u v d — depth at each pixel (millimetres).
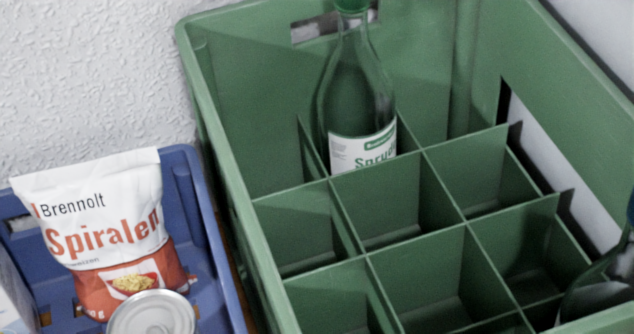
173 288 793
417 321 788
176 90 801
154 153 698
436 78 862
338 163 798
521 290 803
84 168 690
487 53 801
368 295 739
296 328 496
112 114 796
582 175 688
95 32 726
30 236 800
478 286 736
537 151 810
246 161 857
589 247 762
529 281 809
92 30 723
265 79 786
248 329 810
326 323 762
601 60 652
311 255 846
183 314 689
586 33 662
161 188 714
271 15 736
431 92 874
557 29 667
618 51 625
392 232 863
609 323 482
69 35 719
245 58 761
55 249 721
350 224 730
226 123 810
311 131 857
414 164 796
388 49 811
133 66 765
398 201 829
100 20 719
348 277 720
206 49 722
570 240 744
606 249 732
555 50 671
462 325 781
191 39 724
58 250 721
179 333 676
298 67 789
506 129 804
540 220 757
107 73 761
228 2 749
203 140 786
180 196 807
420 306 796
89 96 772
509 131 860
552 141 722
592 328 481
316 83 811
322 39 780
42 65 732
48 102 762
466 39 814
